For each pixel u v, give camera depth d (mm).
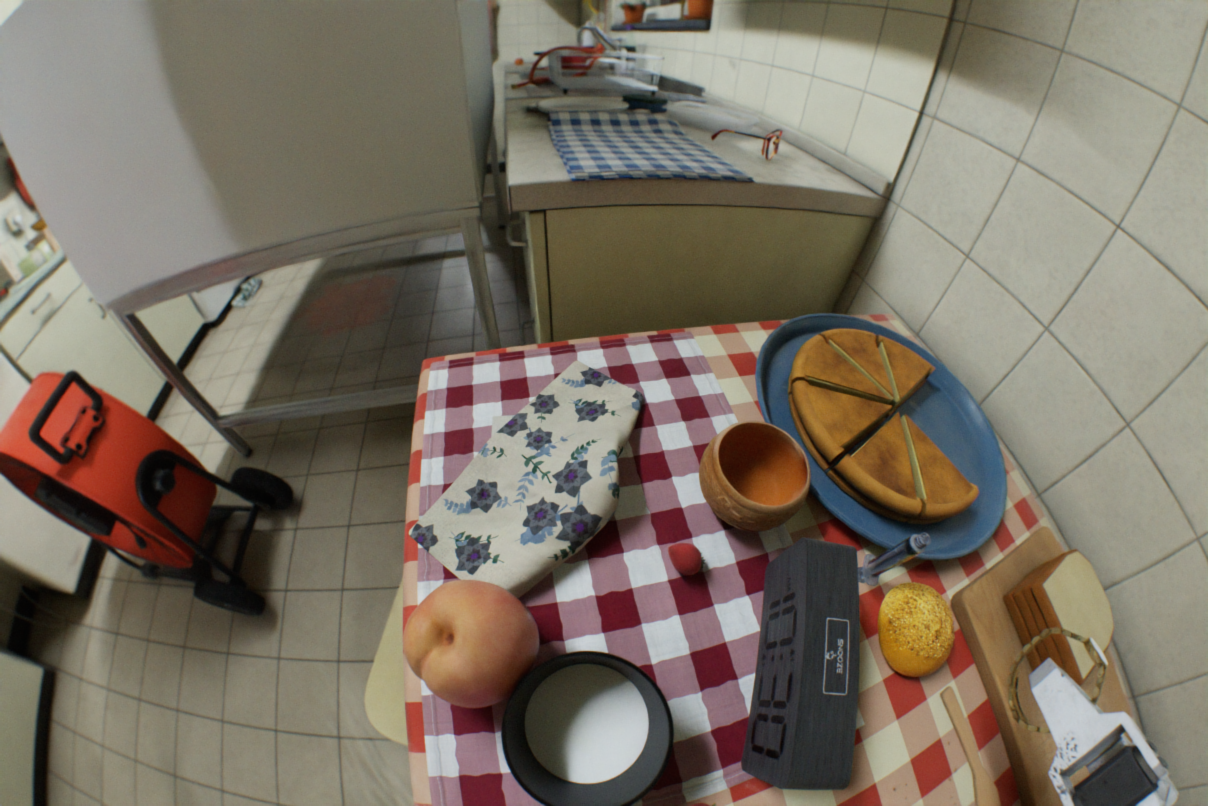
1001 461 303
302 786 527
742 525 263
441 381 388
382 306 1718
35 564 442
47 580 474
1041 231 268
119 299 569
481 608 183
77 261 447
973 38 252
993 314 359
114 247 480
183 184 473
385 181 620
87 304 799
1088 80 143
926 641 192
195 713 562
